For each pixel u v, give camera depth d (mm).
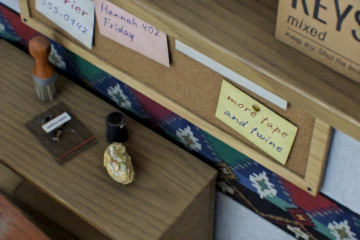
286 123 1015
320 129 981
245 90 1027
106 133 1199
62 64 1278
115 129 1179
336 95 653
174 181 1167
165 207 1143
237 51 678
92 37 1159
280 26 673
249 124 1060
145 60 1116
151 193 1156
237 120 1070
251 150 1092
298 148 1036
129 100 1226
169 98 1138
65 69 1282
